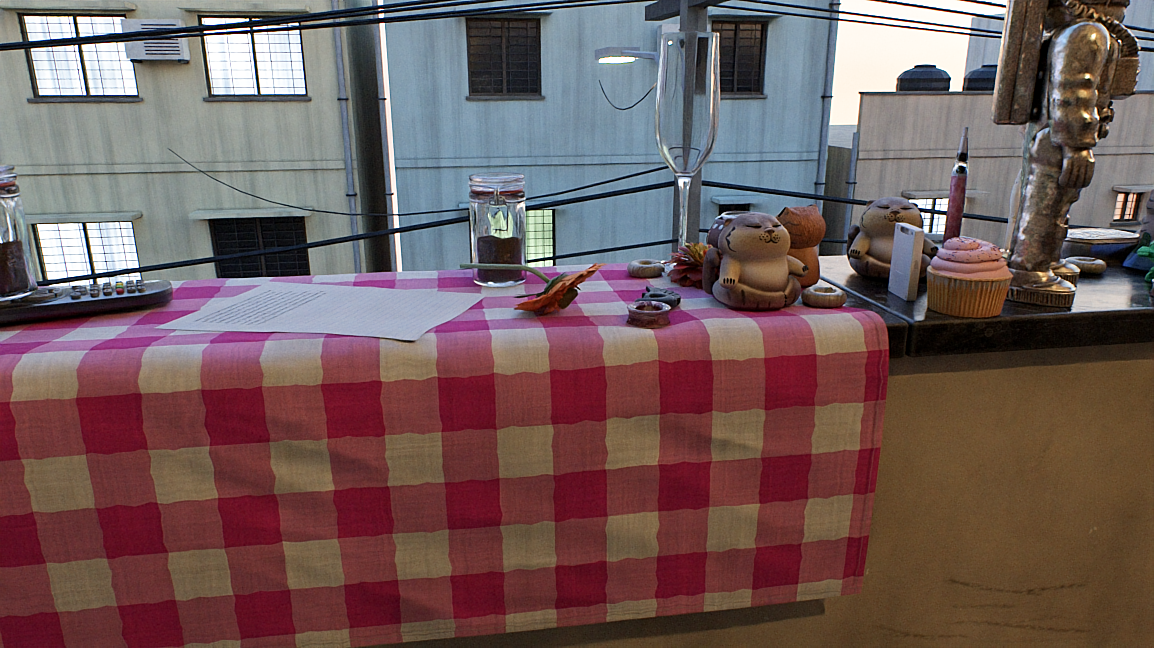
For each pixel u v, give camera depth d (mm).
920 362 647
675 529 614
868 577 702
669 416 584
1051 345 640
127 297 628
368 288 709
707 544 623
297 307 652
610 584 619
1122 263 812
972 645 747
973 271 615
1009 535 716
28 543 532
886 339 606
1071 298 650
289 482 551
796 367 592
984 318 624
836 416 609
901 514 688
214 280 736
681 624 682
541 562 602
